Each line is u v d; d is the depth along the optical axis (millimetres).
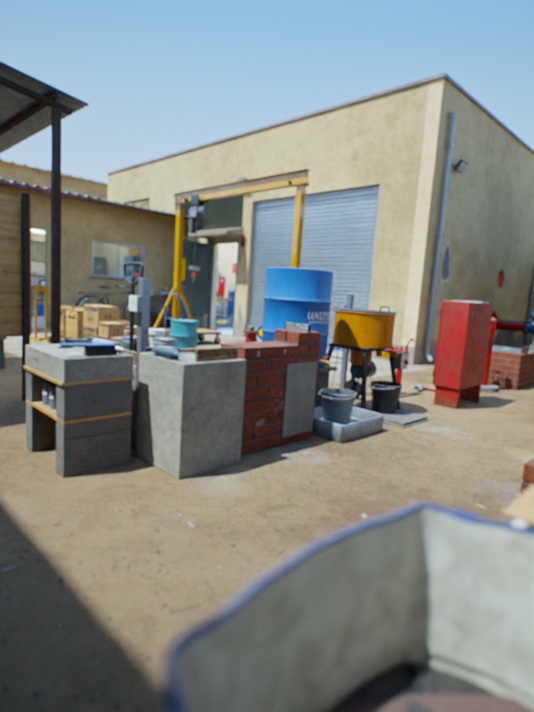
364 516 2169
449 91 7265
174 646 502
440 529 901
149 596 1515
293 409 3121
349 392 3662
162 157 12511
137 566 1672
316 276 3554
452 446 3346
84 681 1176
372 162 8022
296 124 9184
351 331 4007
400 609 915
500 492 2555
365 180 8138
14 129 4559
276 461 2816
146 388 2635
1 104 4004
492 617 876
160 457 2565
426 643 935
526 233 10683
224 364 2560
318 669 775
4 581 1542
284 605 678
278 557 1788
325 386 3931
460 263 8430
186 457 2465
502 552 857
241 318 10618
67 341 2724
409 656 948
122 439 2586
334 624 791
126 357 2532
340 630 807
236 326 10729
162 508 2123
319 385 3870
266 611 648
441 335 4608
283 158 9471
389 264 7888
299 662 732
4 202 3549
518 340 11312
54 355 2383
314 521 2094
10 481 2301
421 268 7485
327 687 803
